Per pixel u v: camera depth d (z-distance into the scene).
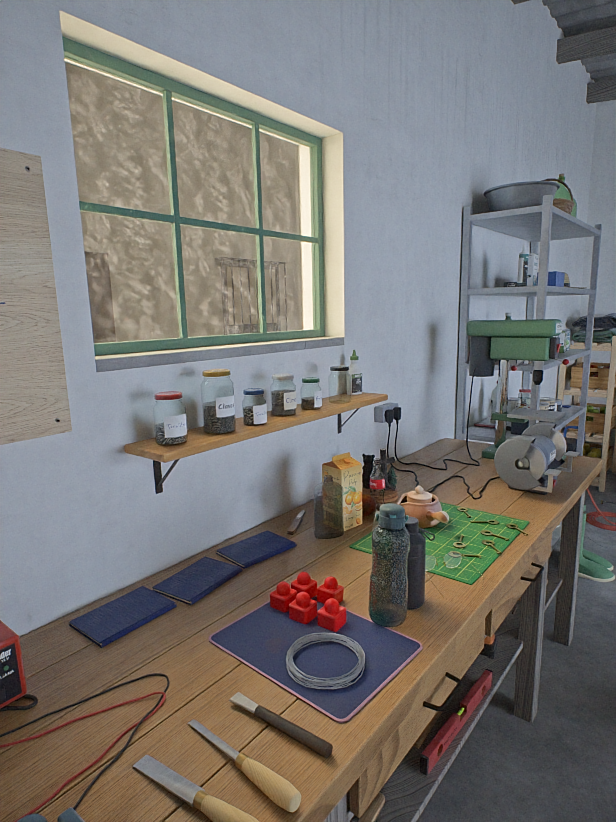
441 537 1.542
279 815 0.704
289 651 1.015
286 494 1.780
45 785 0.758
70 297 1.130
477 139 2.692
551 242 3.933
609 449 4.701
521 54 3.048
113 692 0.943
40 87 1.038
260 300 1.721
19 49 1.002
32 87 1.027
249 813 0.708
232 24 1.392
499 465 1.859
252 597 1.247
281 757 0.796
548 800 1.667
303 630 1.106
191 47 1.300
